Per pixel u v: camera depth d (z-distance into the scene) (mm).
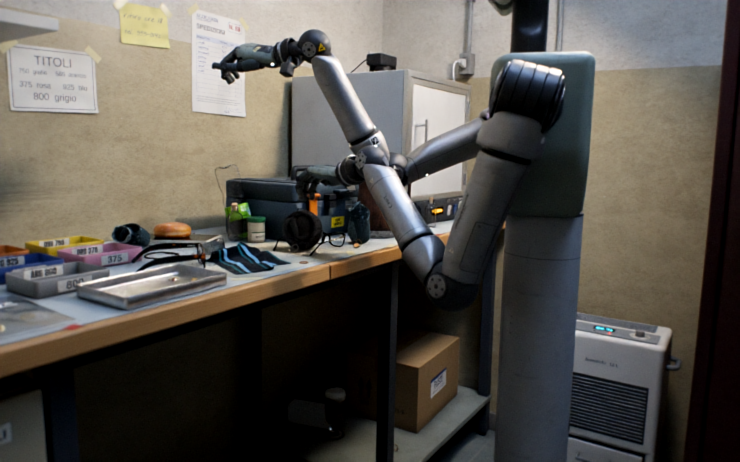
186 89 1638
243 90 1821
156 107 1560
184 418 1739
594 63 978
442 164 1307
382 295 1569
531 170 1021
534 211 1063
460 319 2392
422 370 1956
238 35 1784
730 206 1239
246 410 1920
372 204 1573
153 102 1551
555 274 1092
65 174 1364
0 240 1251
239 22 1782
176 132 1622
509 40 2167
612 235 2029
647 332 1816
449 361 2174
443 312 2433
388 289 1556
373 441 1903
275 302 1164
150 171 1562
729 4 1204
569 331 1123
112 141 1460
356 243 1500
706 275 1277
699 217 1874
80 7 1355
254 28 1840
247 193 1563
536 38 1087
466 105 2090
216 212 1772
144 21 1504
